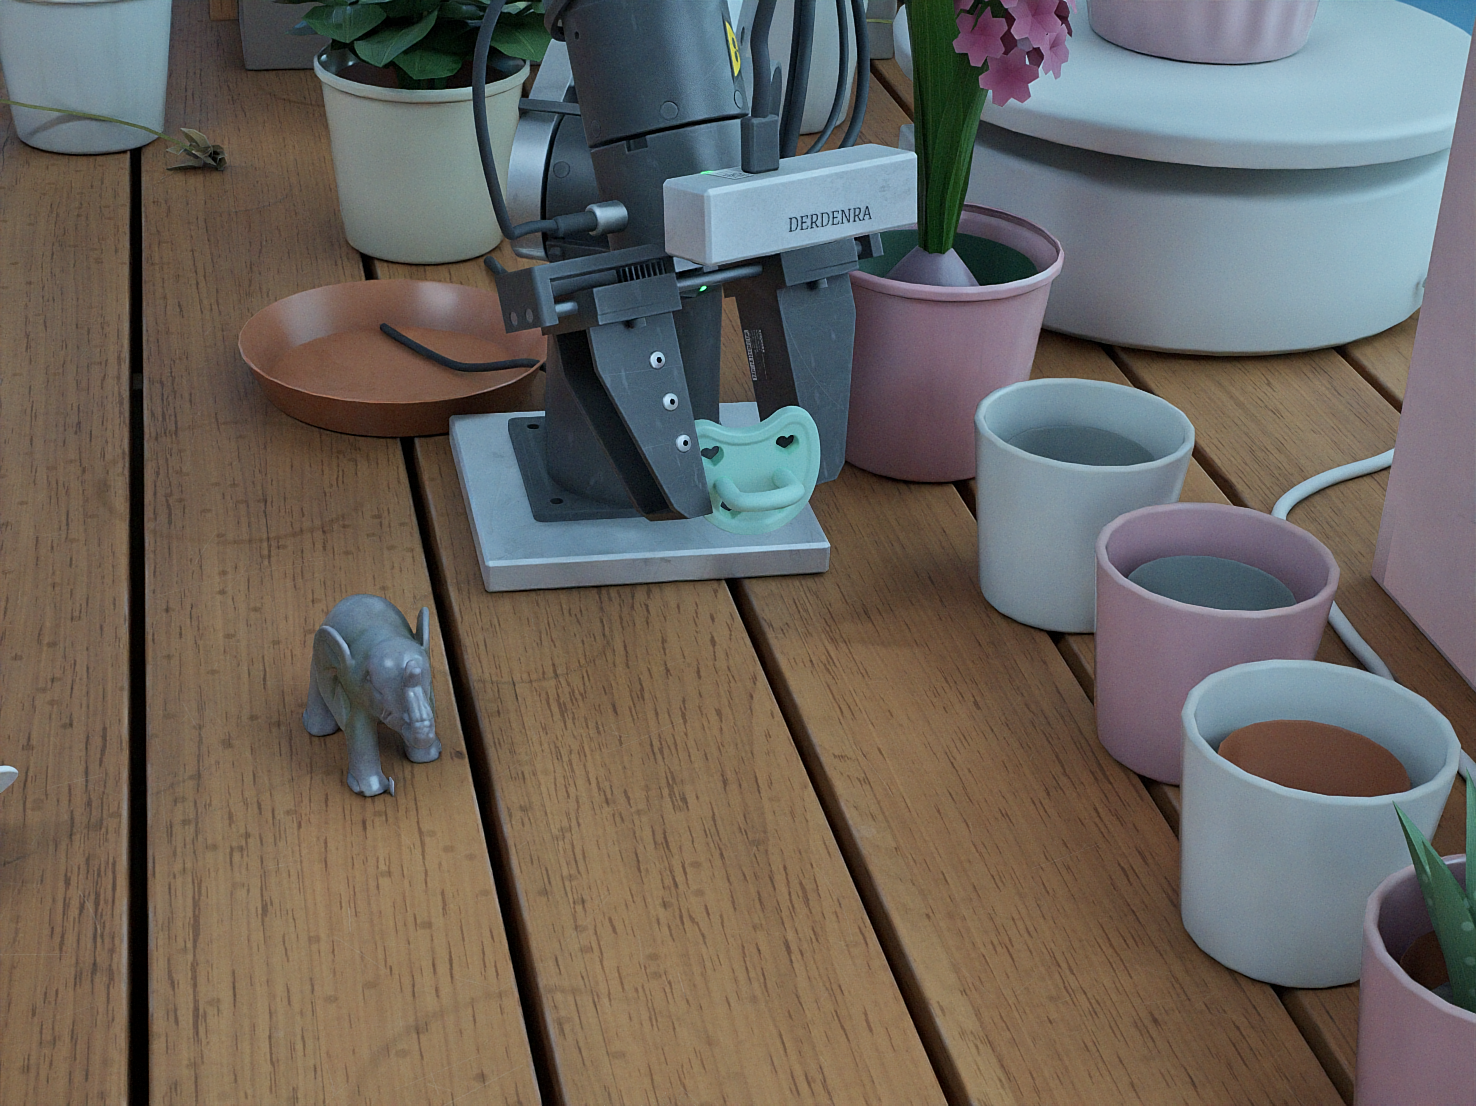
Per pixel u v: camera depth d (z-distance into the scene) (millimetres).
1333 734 795
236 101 1480
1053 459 989
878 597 979
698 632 949
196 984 748
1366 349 1224
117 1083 707
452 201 1246
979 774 870
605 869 810
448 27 1232
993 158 1202
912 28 1011
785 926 787
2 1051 717
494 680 911
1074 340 1217
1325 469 1101
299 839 817
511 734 879
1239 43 1205
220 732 872
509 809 838
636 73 849
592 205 858
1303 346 1200
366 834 821
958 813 848
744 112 868
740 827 835
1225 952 773
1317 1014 760
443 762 861
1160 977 773
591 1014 744
